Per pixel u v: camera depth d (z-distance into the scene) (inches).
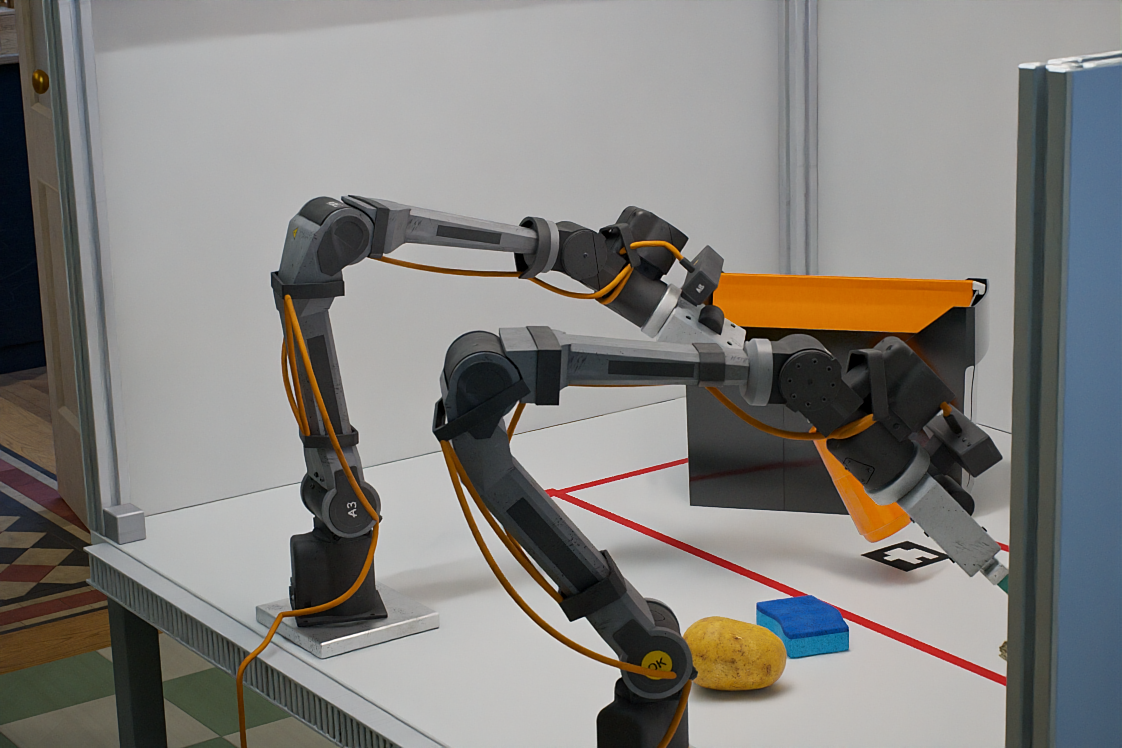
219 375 113.30
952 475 107.61
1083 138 55.20
